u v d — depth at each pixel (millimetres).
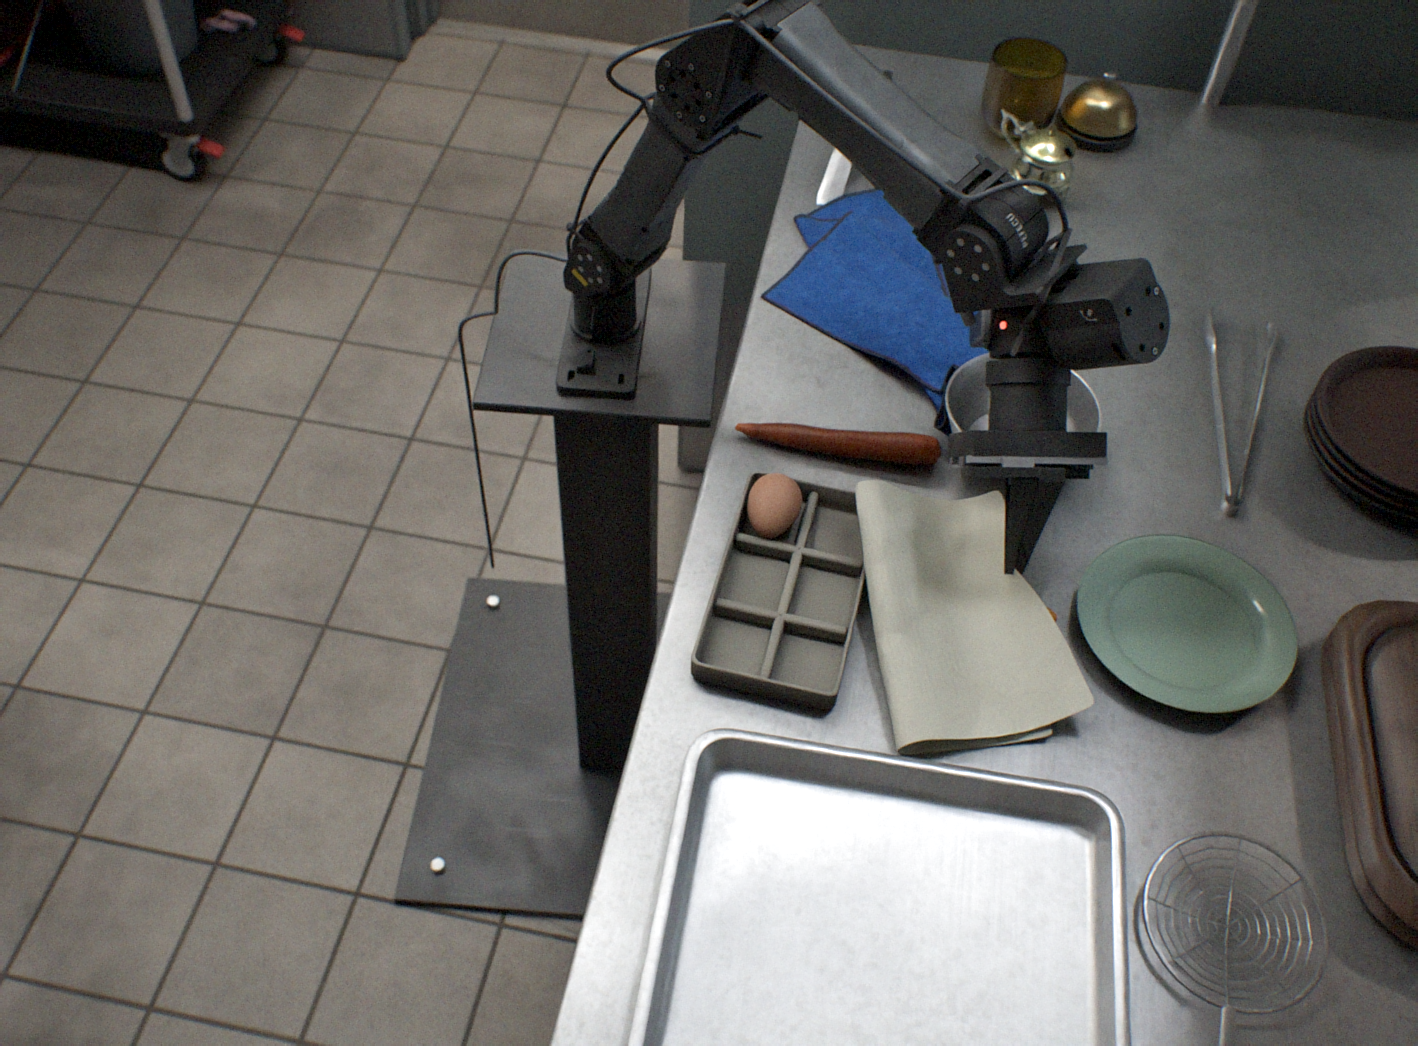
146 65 2765
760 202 1888
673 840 923
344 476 2328
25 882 1866
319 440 2378
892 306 1272
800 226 1356
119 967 1796
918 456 1154
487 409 1322
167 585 2178
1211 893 939
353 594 2177
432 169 2855
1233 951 914
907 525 1084
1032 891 932
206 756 1991
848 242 1338
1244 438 1205
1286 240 1376
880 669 1027
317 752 2000
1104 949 895
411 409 2429
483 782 1961
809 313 1287
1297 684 1046
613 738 1911
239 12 2932
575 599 1662
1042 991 889
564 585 2181
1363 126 1502
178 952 1811
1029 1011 881
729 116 1087
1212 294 1322
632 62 3118
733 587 1086
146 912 1844
